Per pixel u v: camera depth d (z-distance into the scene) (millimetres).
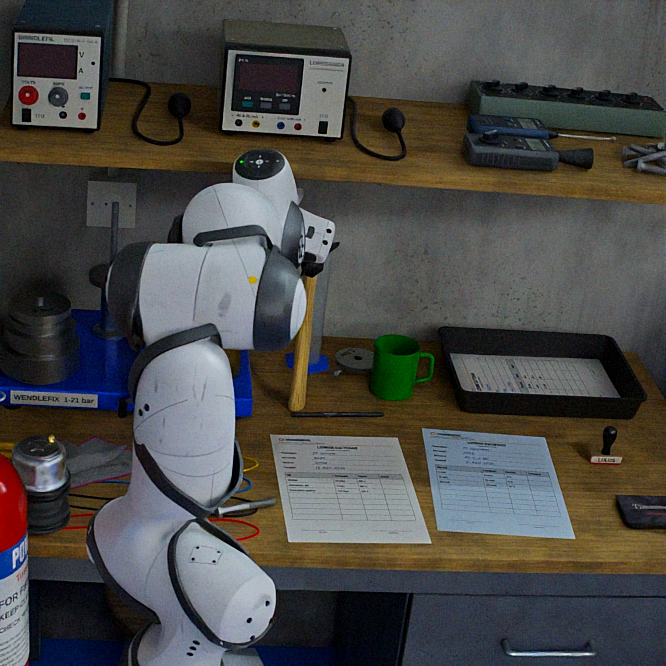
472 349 2581
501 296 2602
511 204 2519
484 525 2080
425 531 2050
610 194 2089
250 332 1485
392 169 2053
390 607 2200
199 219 1547
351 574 2024
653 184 2126
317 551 1978
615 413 2405
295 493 2106
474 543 2035
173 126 2127
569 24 2374
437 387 2457
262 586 1533
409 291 2579
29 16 2036
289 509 2065
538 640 2116
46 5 2104
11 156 1974
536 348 2595
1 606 1650
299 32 2155
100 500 2033
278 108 2081
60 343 2203
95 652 2845
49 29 1979
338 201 2485
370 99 2360
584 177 2117
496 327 2630
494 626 2094
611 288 2616
